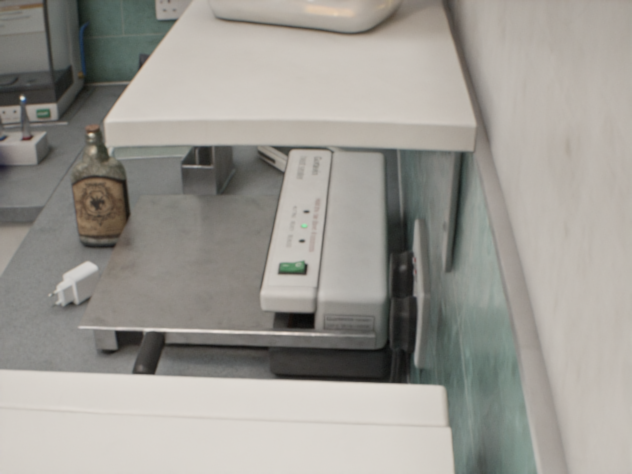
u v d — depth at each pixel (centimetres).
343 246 108.8
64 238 136.0
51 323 117.6
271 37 59.4
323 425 39.6
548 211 32.3
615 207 23.2
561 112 29.7
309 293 100.8
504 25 42.0
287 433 39.1
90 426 39.2
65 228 138.6
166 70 53.9
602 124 24.3
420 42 58.8
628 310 22.0
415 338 83.8
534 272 35.0
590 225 26.0
